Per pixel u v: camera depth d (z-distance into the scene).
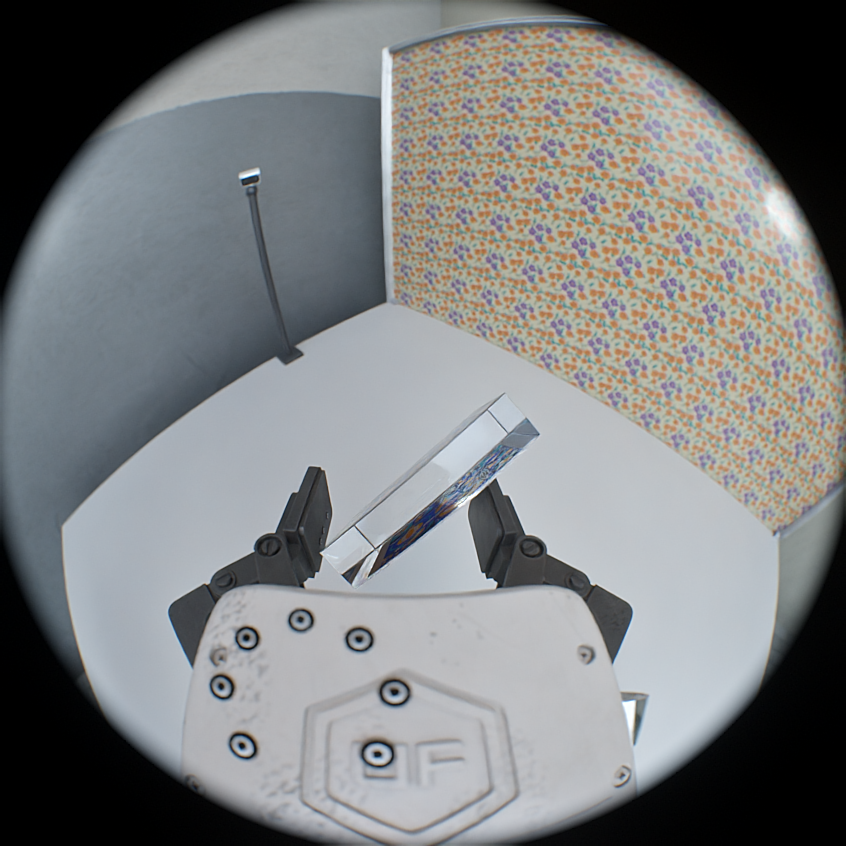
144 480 0.419
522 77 0.241
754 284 0.207
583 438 0.530
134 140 0.151
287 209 0.581
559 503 0.433
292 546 0.088
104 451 0.443
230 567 0.074
